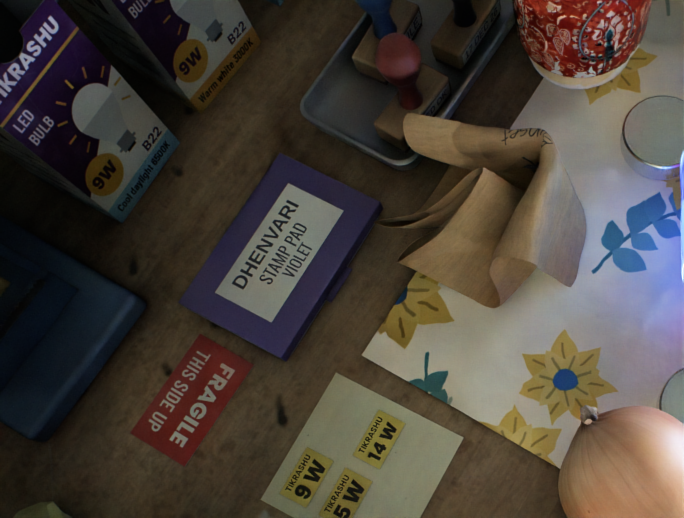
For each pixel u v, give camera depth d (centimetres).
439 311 41.1
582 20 37.6
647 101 42.1
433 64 44.5
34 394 38.9
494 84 44.5
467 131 36.6
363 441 39.6
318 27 45.9
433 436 39.6
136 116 40.5
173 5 38.9
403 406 40.1
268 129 44.3
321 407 40.2
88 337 39.6
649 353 40.0
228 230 41.3
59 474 39.8
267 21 46.1
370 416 40.0
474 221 36.9
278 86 45.0
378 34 42.8
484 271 41.1
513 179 41.6
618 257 41.5
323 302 40.9
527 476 39.0
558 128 43.5
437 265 38.9
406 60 37.8
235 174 43.7
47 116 35.6
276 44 45.7
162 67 40.7
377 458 39.4
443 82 42.3
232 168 43.8
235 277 40.6
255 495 39.2
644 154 41.3
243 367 40.8
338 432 39.8
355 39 43.9
